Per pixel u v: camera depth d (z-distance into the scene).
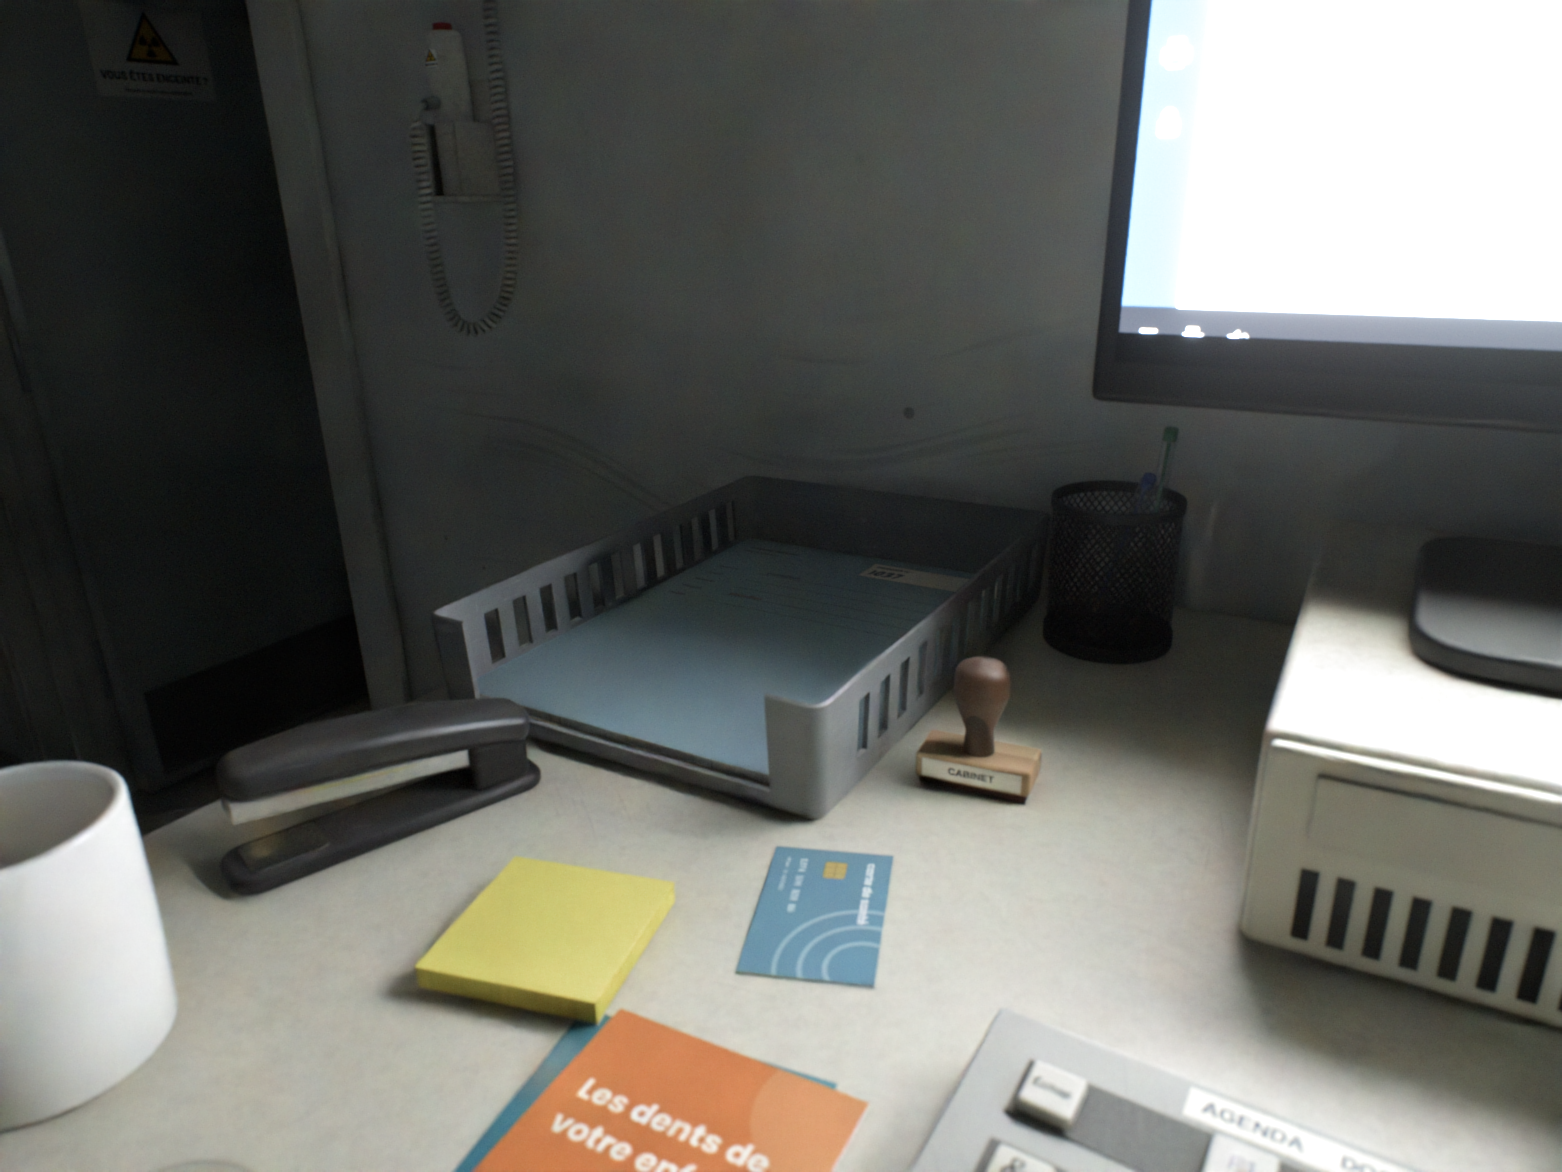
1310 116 0.459
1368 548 0.578
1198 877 0.465
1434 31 0.431
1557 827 0.348
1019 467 0.796
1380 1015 0.386
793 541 0.874
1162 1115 0.316
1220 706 0.614
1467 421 0.459
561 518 1.052
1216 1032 0.380
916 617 0.711
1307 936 0.403
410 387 1.102
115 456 1.821
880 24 0.745
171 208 1.830
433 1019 0.395
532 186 0.942
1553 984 0.366
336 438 1.166
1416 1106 0.348
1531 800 0.351
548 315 0.979
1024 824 0.506
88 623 1.878
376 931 0.444
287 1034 0.390
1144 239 0.505
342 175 1.056
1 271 1.667
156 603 1.922
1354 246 0.463
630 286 0.922
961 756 0.532
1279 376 0.491
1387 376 0.469
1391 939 0.388
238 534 2.031
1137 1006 0.393
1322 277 0.472
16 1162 0.340
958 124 0.740
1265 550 0.726
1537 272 0.433
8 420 1.721
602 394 0.976
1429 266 0.451
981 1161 0.306
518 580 0.661
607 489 1.009
